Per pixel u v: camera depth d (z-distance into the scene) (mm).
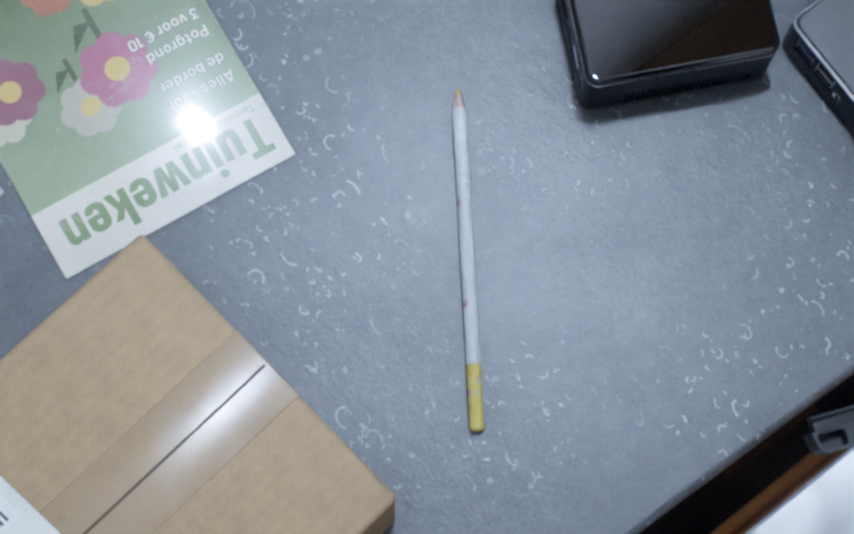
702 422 1134
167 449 1015
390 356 1139
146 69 1172
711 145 1170
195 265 1149
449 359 1139
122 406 1020
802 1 1190
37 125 1164
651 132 1171
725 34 1131
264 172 1162
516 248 1154
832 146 1171
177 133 1164
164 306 1031
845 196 1164
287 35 1181
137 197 1155
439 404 1134
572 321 1145
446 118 1171
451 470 1125
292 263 1150
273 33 1181
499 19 1185
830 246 1158
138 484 1011
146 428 1017
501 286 1149
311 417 1020
